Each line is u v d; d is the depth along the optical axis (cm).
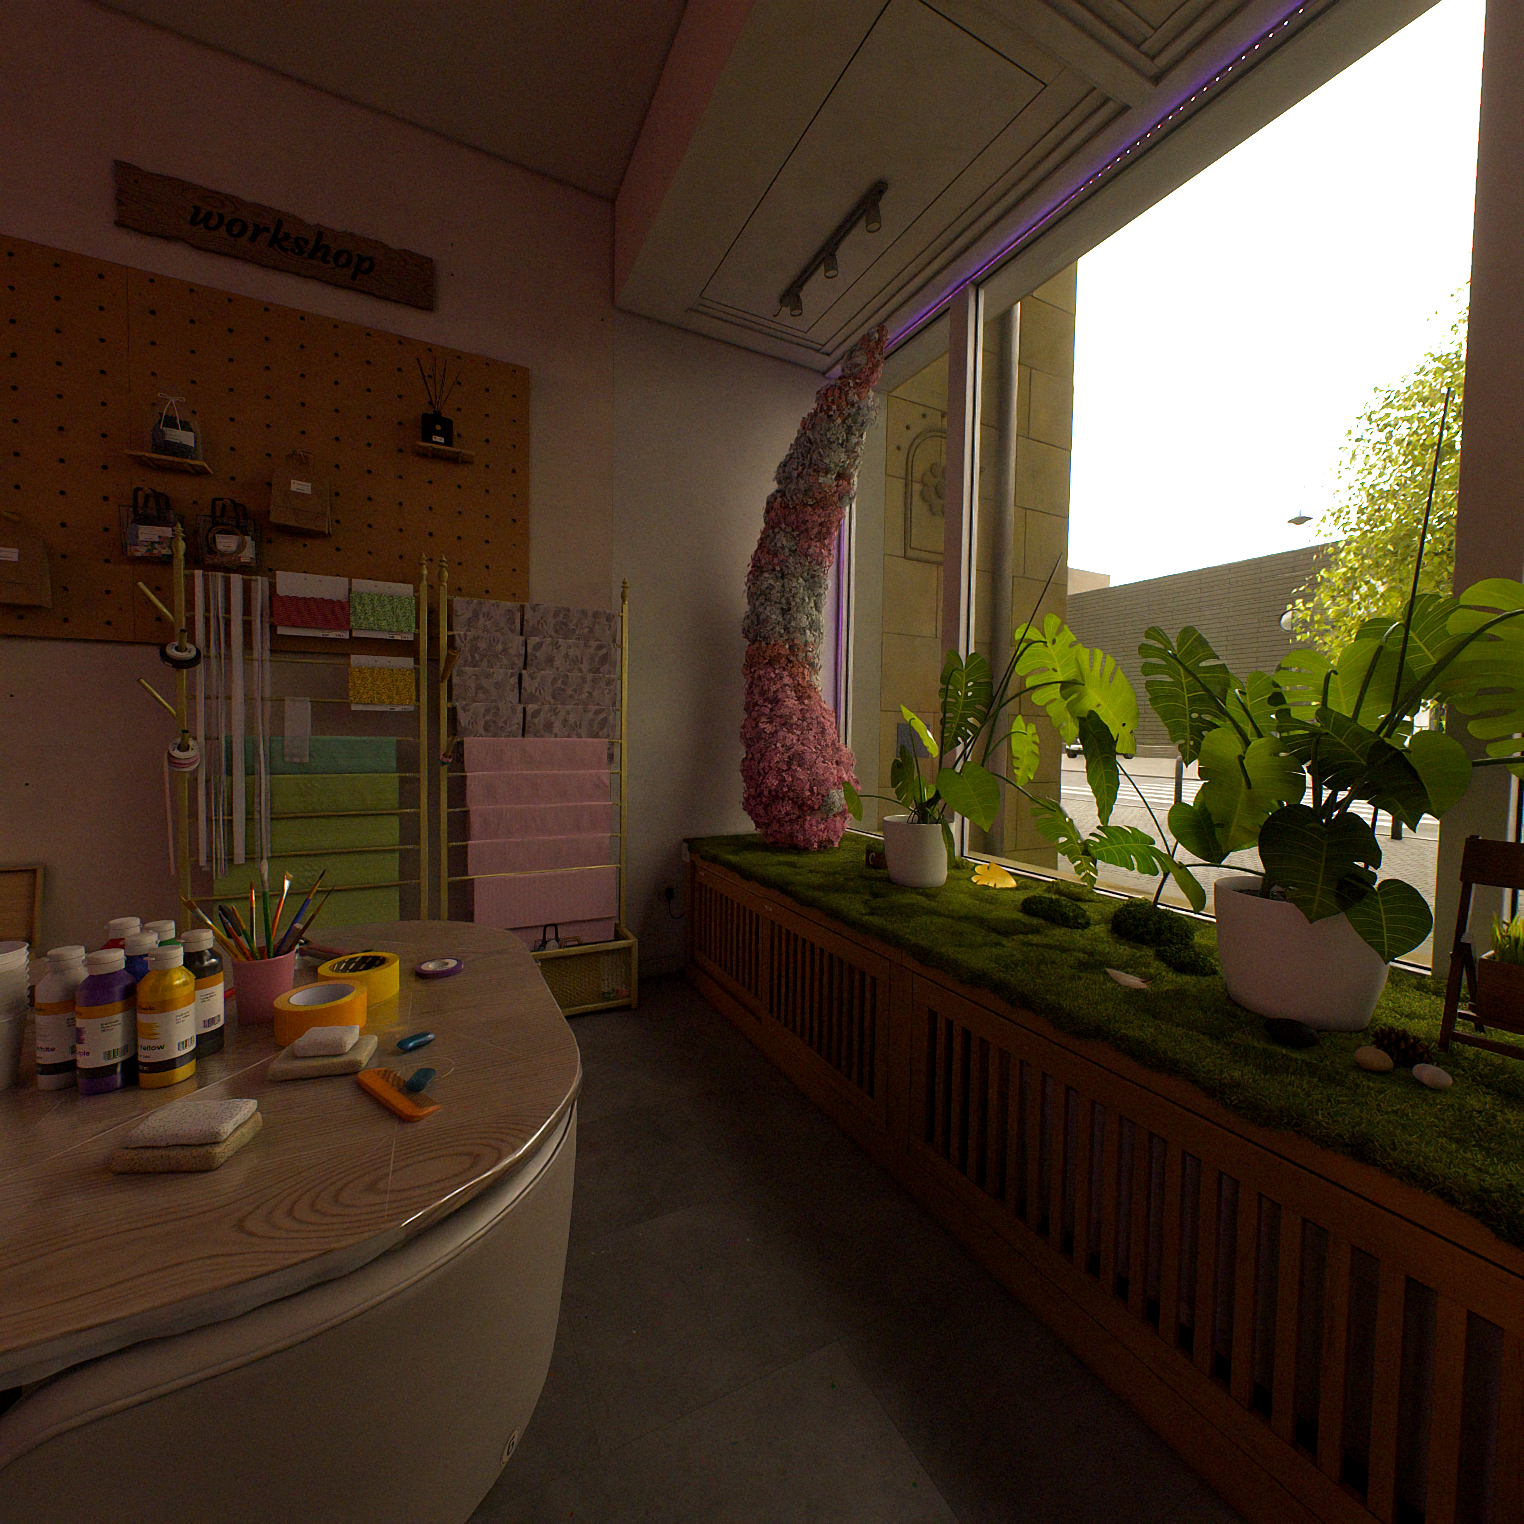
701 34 201.8
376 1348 54.8
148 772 229.0
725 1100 211.3
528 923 275.9
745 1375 121.3
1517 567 134.3
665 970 318.3
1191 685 152.9
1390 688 125.4
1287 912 119.0
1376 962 116.0
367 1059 85.3
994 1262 143.9
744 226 247.2
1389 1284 85.0
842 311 295.4
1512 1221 74.3
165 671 229.9
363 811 247.5
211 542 225.3
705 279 275.8
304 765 238.7
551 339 283.7
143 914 229.9
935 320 293.4
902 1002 171.0
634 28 220.5
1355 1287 97.0
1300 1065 104.9
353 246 247.8
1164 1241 110.8
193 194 226.3
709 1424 112.6
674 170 223.8
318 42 226.6
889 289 279.1
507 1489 102.6
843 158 216.7
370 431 251.6
